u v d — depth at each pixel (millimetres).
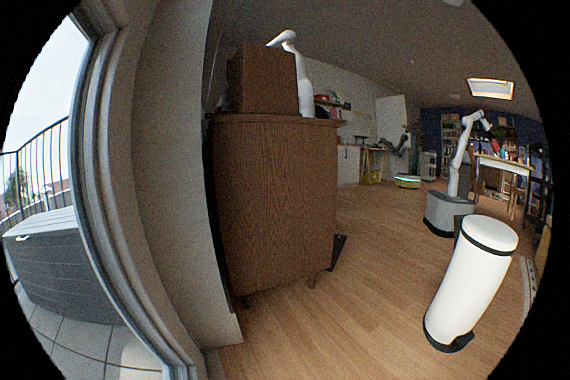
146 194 298
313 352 428
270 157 511
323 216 634
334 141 587
